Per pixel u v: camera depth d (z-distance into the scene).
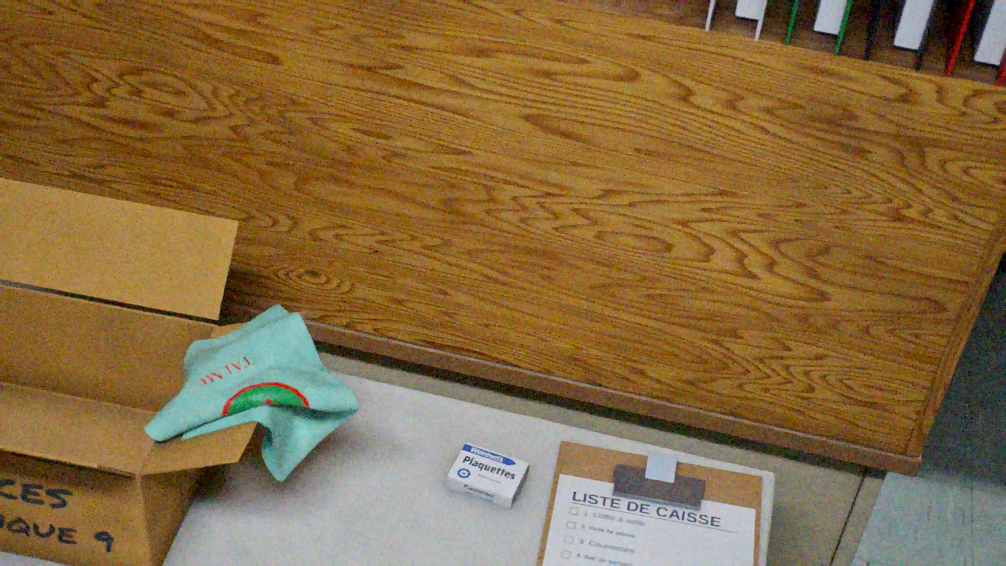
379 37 1.421
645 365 1.621
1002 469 2.617
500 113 1.445
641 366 1.623
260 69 1.483
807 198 1.420
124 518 1.336
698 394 1.630
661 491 1.527
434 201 1.541
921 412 1.565
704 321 1.557
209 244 1.463
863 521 1.748
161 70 1.516
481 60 1.409
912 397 1.554
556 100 1.418
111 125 1.584
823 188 1.408
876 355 1.529
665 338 1.587
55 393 1.574
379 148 1.512
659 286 1.540
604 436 1.597
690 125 1.399
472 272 1.594
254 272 1.678
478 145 1.478
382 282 1.637
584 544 1.473
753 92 1.357
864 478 1.702
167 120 1.559
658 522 1.503
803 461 1.714
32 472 1.317
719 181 1.433
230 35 1.464
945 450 2.643
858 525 1.755
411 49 1.421
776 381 1.588
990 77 1.301
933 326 1.485
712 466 1.575
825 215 1.428
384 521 1.480
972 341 2.885
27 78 1.569
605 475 1.549
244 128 1.540
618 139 1.430
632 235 1.504
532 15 1.362
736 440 1.719
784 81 1.342
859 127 1.354
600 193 1.479
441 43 1.408
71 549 1.386
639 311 1.570
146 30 1.487
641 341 1.598
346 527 1.470
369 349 1.707
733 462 1.744
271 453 1.363
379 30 1.416
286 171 1.565
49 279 1.472
